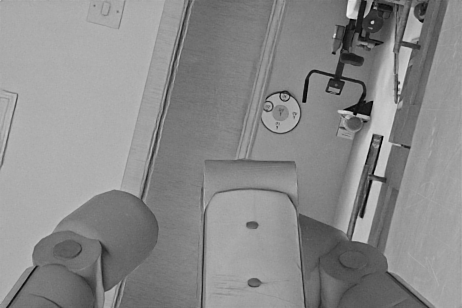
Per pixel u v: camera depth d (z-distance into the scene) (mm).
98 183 2819
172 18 2784
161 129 2857
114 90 2806
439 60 1236
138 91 2807
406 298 239
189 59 4398
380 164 7485
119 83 2805
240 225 187
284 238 185
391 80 7910
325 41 9105
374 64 9010
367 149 8243
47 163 2814
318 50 9109
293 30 9097
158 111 2801
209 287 176
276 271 178
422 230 1108
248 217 189
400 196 1267
